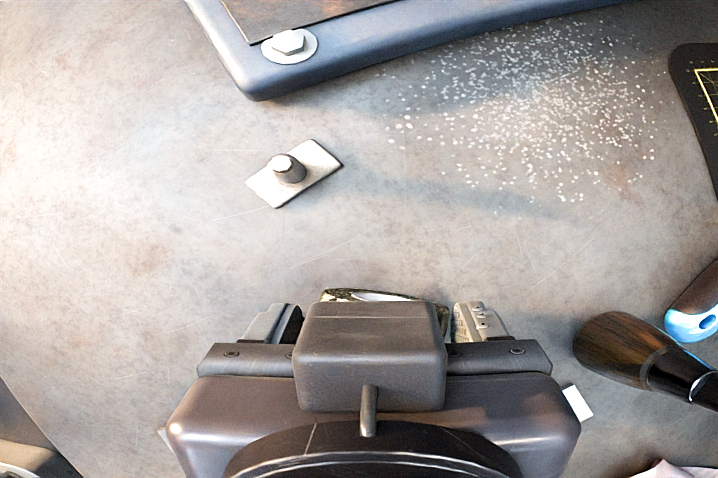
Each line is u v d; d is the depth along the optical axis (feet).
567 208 0.787
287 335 0.573
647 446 0.807
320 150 0.762
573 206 0.787
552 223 0.788
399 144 0.780
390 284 0.788
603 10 0.774
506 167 0.784
